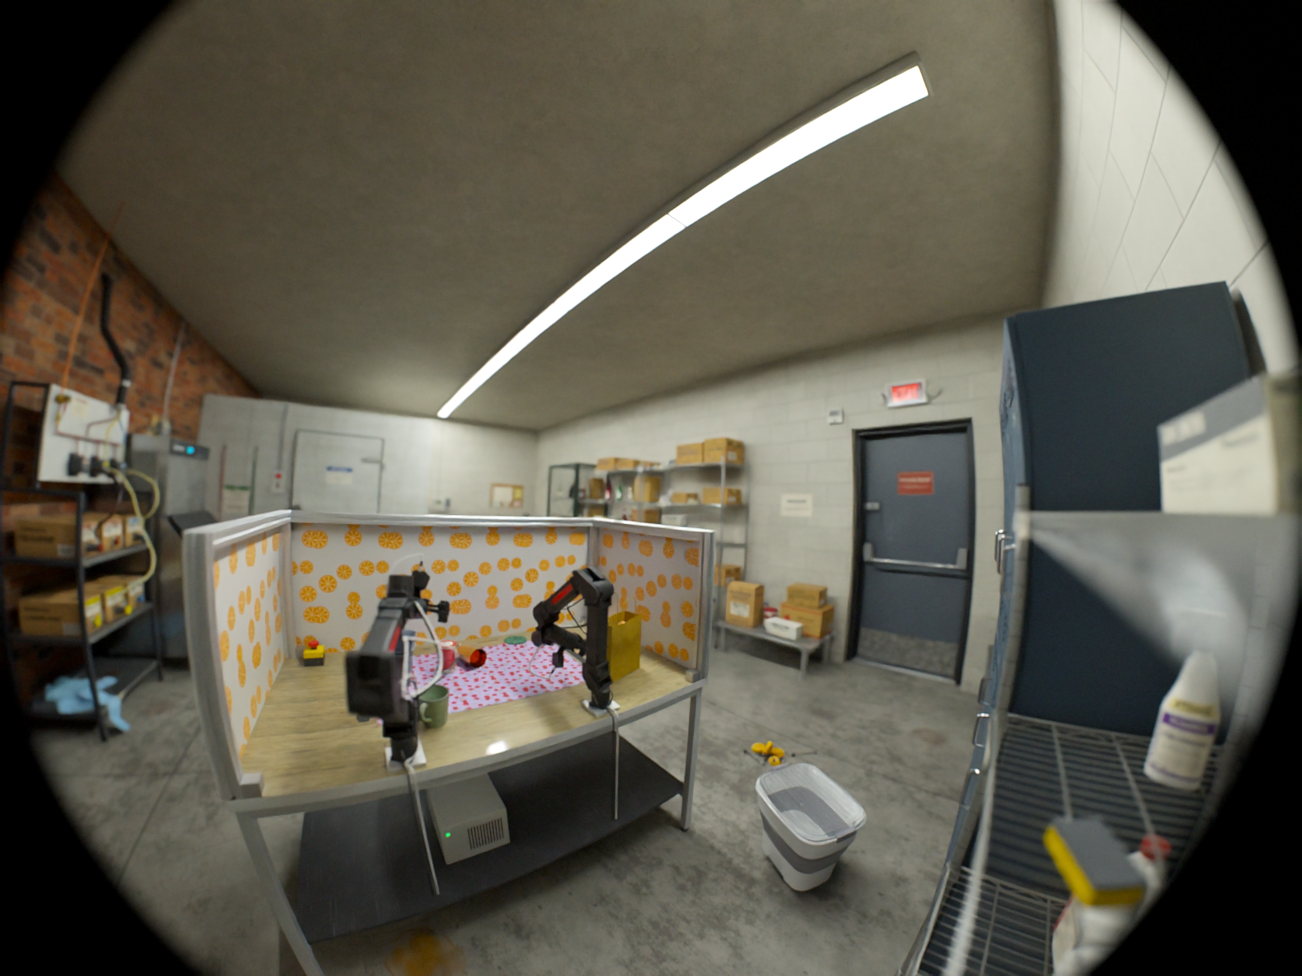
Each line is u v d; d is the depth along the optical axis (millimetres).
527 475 7787
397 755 639
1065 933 205
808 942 661
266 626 816
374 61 741
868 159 1156
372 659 521
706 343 3289
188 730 1064
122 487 1285
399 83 849
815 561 3138
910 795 1223
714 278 2240
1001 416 998
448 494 6672
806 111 995
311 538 1099
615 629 1208
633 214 1680
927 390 2435
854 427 2944
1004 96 693
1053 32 406
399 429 4151
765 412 3670
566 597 1089
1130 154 379
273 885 386
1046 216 1116
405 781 616
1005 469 1011
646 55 851
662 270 2186
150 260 1276
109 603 980
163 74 441
